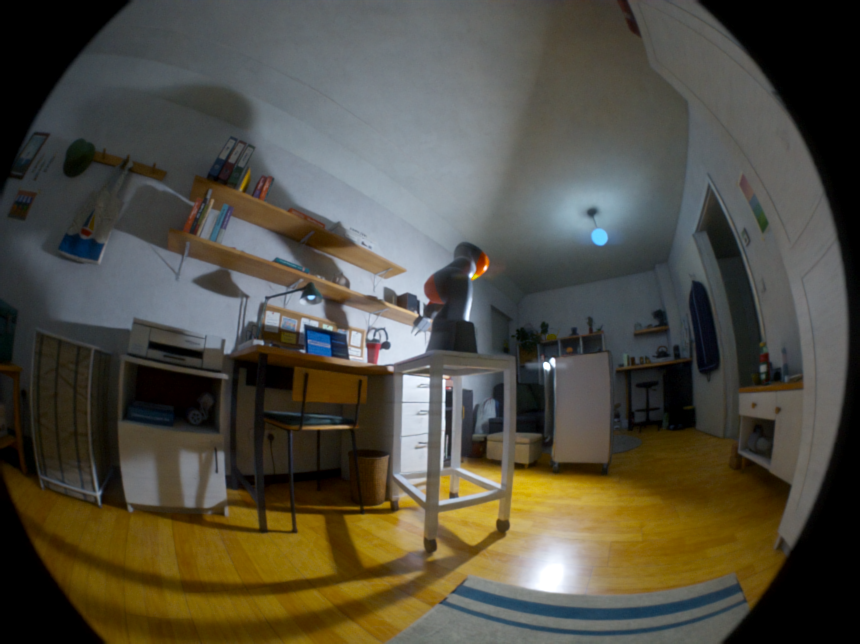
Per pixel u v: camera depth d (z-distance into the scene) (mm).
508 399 1012
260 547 634
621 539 595
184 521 595
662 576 292
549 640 256
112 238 709
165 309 987
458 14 714
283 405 1467
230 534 648
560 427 1704
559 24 617
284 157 1592
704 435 1466
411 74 1176
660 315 2927
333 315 1839
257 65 918
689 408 2054
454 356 951
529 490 1363
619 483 1155
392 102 1404
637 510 763
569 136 1483
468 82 1209
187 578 321
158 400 894
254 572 485
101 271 671
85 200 502
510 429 980
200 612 227
